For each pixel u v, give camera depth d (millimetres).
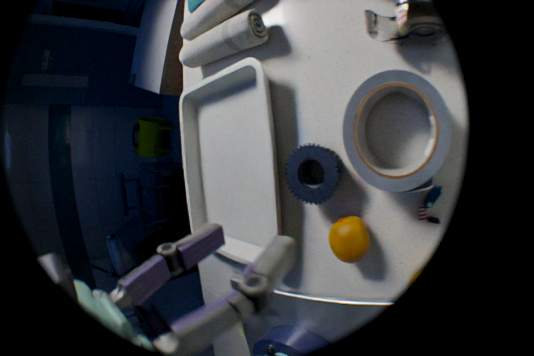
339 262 219
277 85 302
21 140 1565
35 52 1539
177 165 2006
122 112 2534
